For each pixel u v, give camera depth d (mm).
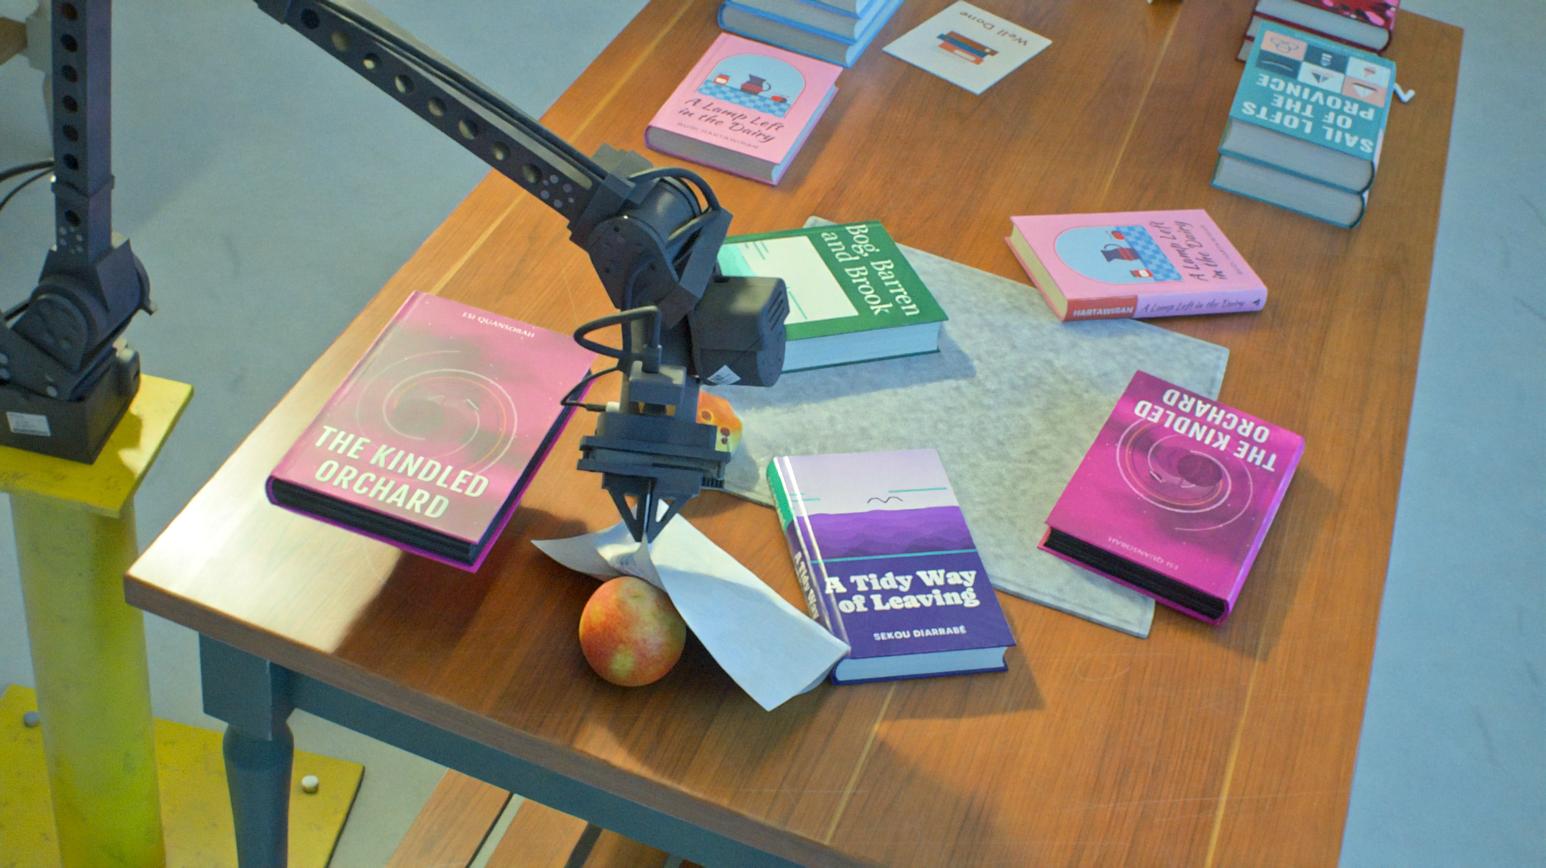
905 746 1448
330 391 1655
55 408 1677
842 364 1771
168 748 2284
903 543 1564
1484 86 4089
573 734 1412
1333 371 1886
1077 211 2034
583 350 1550
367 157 3286
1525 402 3233
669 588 1435
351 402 1465
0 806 2184
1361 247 2065
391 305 1755
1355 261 2042
